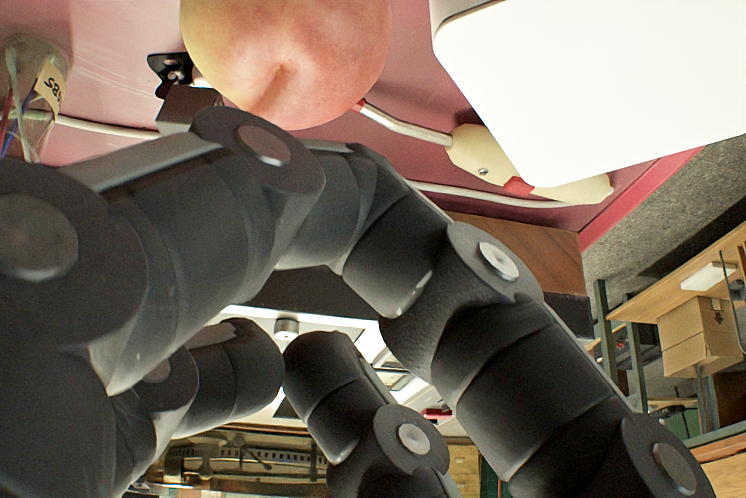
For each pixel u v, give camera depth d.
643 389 2.509
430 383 0.077
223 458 0.797
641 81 0.235
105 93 0.312
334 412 0.102
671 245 2.288
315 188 0.064
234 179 0.055
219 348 0.092
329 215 0.070
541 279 0.409
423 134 0.322
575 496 0.060
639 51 0.220
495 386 0.067
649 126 0.262
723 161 1.762
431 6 0.229
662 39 0.213
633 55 0.222
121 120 0.335
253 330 0.100
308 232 0.069
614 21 0.207
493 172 0.331
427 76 0.308
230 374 0.090
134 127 0.341
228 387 0.089
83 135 0.345
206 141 0.058
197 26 0.199
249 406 0.095
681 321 2.337
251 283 0.059
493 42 0.221
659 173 0.382
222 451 0.801
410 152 0.368
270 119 0.222
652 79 0.234
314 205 0.068
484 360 0.068
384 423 0.100
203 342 0.091
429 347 0.075
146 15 0.264
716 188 1.905
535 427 0.063
